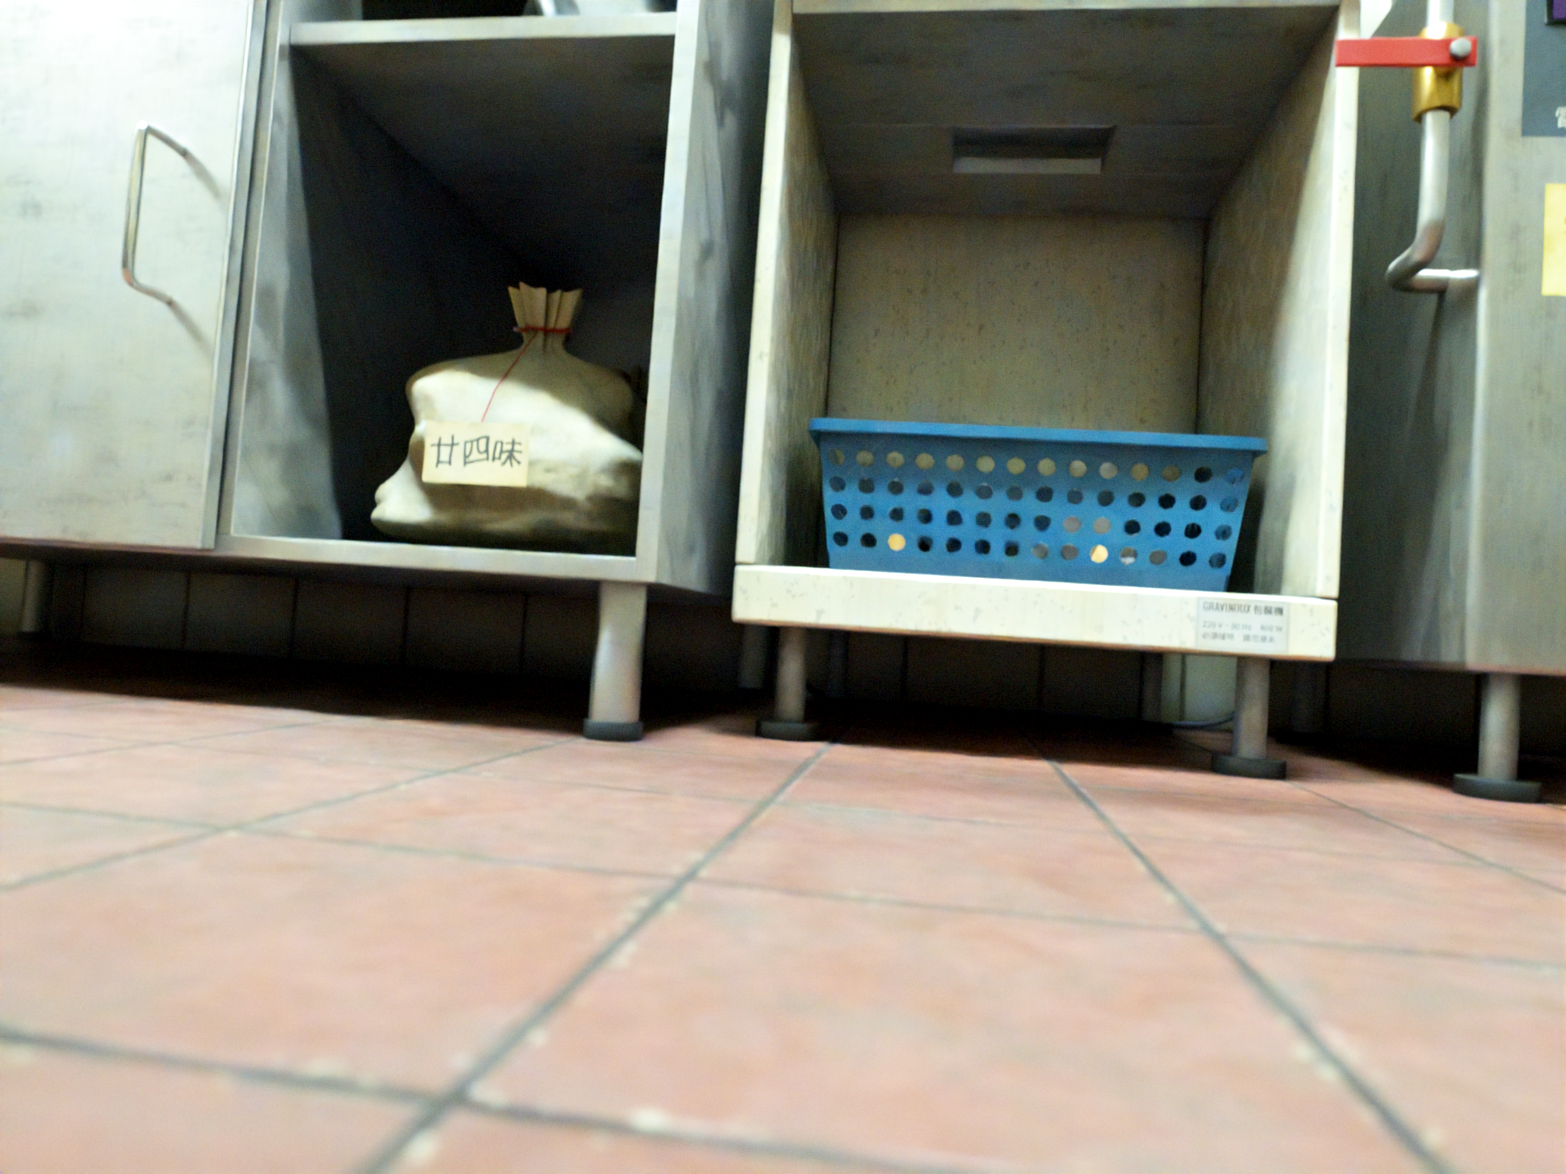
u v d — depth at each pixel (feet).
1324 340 2.212
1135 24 2.349
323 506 2.542
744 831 1.273
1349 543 2.708
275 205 2.287
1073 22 2.359
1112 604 2.230
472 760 1.712
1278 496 2.464
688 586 2.347
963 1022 0.675
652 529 2.082
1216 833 1.483
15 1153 0.439
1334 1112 0.571
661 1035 0.620
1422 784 2.325
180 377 2.186
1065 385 3.396
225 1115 0.485
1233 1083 0.602
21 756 1.431
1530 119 2.092
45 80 2.272
